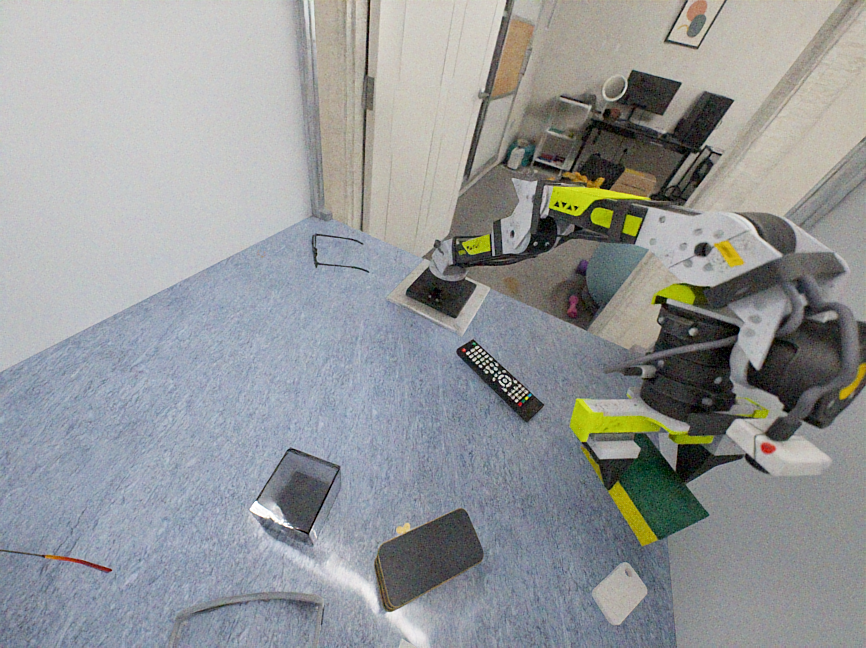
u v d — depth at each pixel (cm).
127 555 37.9
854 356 18.0
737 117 351.1
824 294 22.8
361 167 129.6
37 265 48.6
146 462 44.9
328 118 111.5
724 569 39.6
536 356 73.4
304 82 75.5
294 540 41.7
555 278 241.6
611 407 29.1
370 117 117.1
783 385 20.9
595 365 74.7
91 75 45.2
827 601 29.5
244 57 62.3
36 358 52.6
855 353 18.0
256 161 74.3
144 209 58.1
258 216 81.5
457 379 64.8
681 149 362.2
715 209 80.1
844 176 46.4
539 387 67.1
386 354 66.1
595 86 386.9
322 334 66.8
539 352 74.5
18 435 44.5
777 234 22.6
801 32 301.7
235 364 58.3
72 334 56.4
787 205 75.1
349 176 124.9
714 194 78.8
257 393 55.1
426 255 232.4
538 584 43.0
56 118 44.0
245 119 67.7
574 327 83.4
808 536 33.0
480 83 181.5
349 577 40.1
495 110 313.4
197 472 45.2
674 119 373.7
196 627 34.8
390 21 101.9
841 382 18.4
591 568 45.5
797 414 20.2
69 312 54.7
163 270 65.9
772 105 69.1
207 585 37.3
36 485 41.0
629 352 79.4
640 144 400.2
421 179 171.6
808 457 20.4
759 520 38.3
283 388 56.6
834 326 20.0
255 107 68.6
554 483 53.2
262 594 34.4
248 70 64.0
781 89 67.3
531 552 45.5
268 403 54.2
